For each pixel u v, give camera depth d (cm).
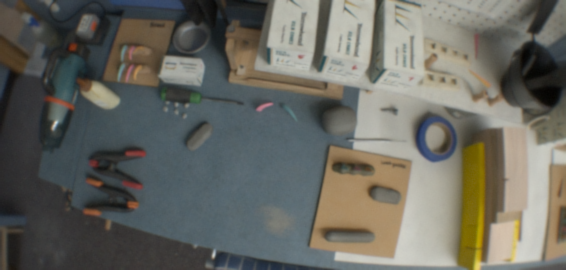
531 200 71.4
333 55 53.2
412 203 72.3
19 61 180.4
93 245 162.1
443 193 72.7
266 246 70.4
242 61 77.3
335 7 55.5
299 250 70.1
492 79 60.8
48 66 64.9
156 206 72.3
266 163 74.8
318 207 71.8
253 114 77.4
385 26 54.7
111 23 83.7
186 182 73.7
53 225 163.8
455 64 61.5
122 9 89.9
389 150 75.4
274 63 60.0
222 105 77.9
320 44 62.1
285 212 72.2
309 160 74.9
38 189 168.9
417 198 72.6
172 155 75.1
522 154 58.5
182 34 82.2
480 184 65.0
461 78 60.8
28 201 166.7
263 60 61.3
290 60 57.7
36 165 172.6
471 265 61.6
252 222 71.7
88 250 161.2
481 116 77.4
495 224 60.0
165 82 79.3
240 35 66.1
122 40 81.7
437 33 63.1
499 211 57.5
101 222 165.6
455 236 70.0
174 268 160.5
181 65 75.2
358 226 70.7
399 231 70.2
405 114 77.4
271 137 76.2
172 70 74.9
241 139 76.1
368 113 77.5
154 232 70.8
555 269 152.3
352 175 73.4
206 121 77.0
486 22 58.6
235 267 72.8
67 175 73.6
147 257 161.6
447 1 56.4
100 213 70.7
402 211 71.3
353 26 54.6
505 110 59.2
